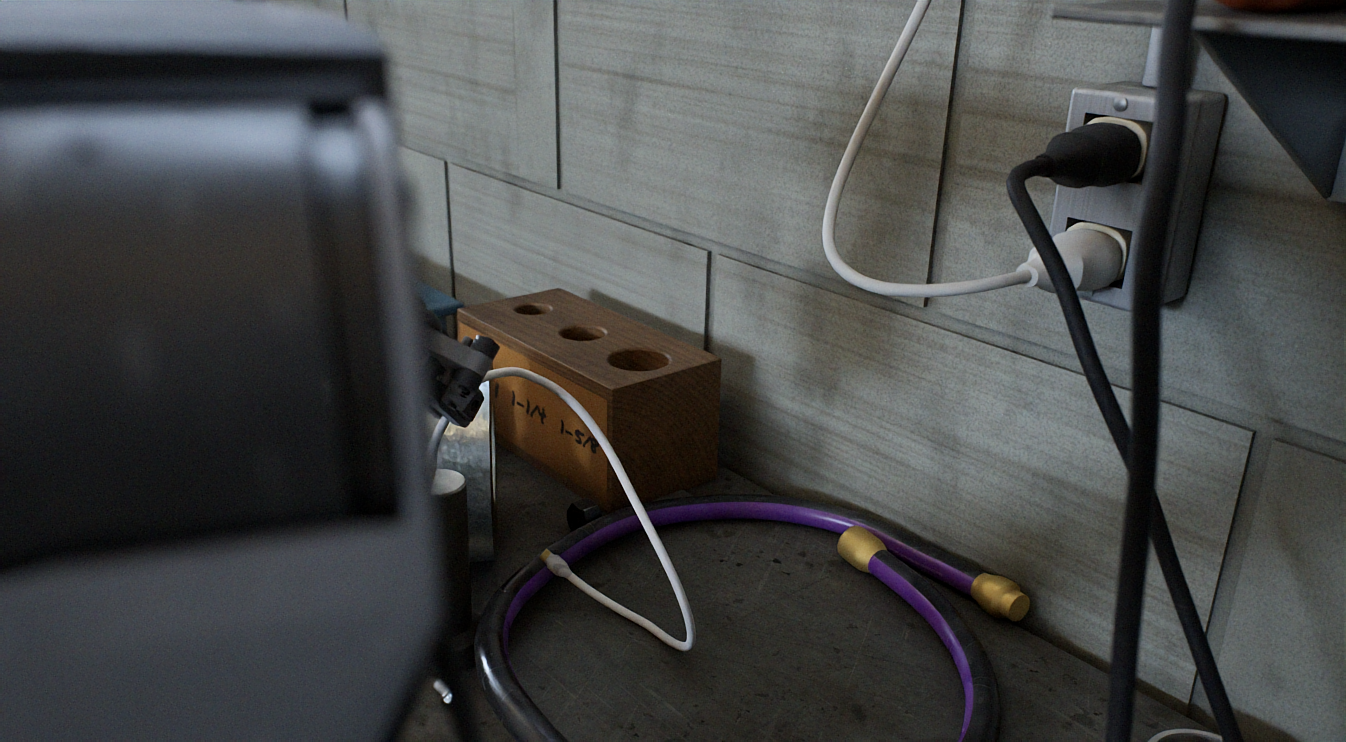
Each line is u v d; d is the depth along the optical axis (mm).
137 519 110
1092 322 620
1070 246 531
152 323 106
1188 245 559
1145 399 311
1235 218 549
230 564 114
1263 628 584
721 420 891
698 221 859
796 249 783
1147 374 308
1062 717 609
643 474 804
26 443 104
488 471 667
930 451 730
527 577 682
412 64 1153
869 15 691
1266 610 581
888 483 765
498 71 1030
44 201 108
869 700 618
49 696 113
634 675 634
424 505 118
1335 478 540
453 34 1077
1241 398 567
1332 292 523
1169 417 598
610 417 769
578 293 1010
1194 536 603
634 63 876
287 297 110
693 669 640
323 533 116
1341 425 533
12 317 103
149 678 116
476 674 633
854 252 742
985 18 630
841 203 741
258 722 127
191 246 109
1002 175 643
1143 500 321
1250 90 432
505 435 893
